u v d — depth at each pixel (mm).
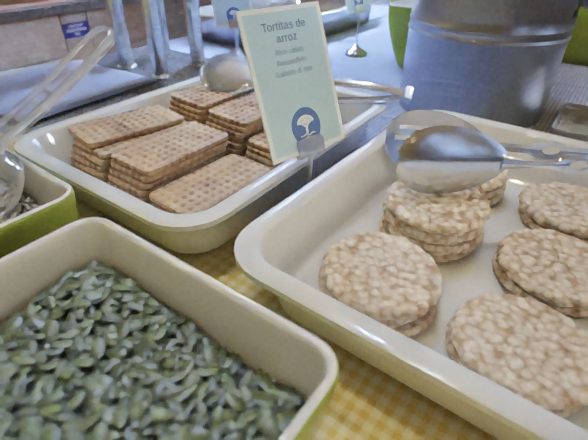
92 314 235
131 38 2162
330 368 176
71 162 462
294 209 332
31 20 1768
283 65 344
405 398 262
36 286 251
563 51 563
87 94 712
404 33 802
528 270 319
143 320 231
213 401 192
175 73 839
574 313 302
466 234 340
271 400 197
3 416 179
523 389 237
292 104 354
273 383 210
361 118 486
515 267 321
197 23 832
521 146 401
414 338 292
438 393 240
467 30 533
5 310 240
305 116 364
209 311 229
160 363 207
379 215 417
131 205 335
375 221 408
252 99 550
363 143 567
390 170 451
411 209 348
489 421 225
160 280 248
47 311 232
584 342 262
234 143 497
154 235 368
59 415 179
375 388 267
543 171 451
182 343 222
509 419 190
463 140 343
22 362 202
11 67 1769
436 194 367
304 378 201
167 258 235
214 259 371
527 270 319
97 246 274
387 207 371
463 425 247
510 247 341
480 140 345
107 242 270
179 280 235
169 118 501
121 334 222
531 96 572
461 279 341
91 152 442
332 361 179
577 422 242
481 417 228
